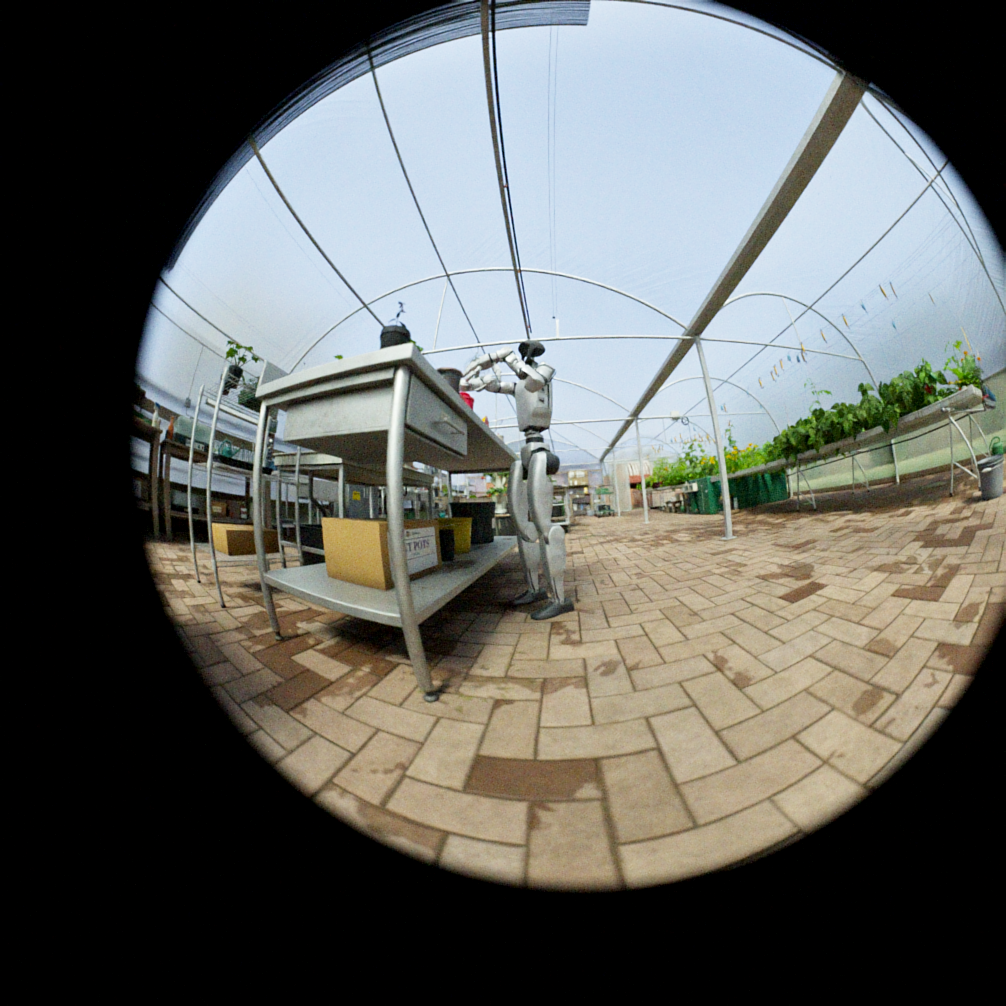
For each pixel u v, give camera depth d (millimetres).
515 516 1343
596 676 600
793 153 763
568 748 317
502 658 701
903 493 1808
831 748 122
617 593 1356
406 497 5271
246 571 724
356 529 655
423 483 2185
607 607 1163
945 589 267
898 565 618
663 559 2038
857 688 226
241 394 749
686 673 552
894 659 220
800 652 467
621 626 942
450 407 908
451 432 889
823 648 434
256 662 196
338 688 324
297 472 1010
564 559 1174
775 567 1254
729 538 2375
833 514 2188
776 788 102
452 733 319
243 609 380
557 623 1008
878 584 590
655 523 5006
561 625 986
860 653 326
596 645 795
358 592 555
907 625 287
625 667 640
